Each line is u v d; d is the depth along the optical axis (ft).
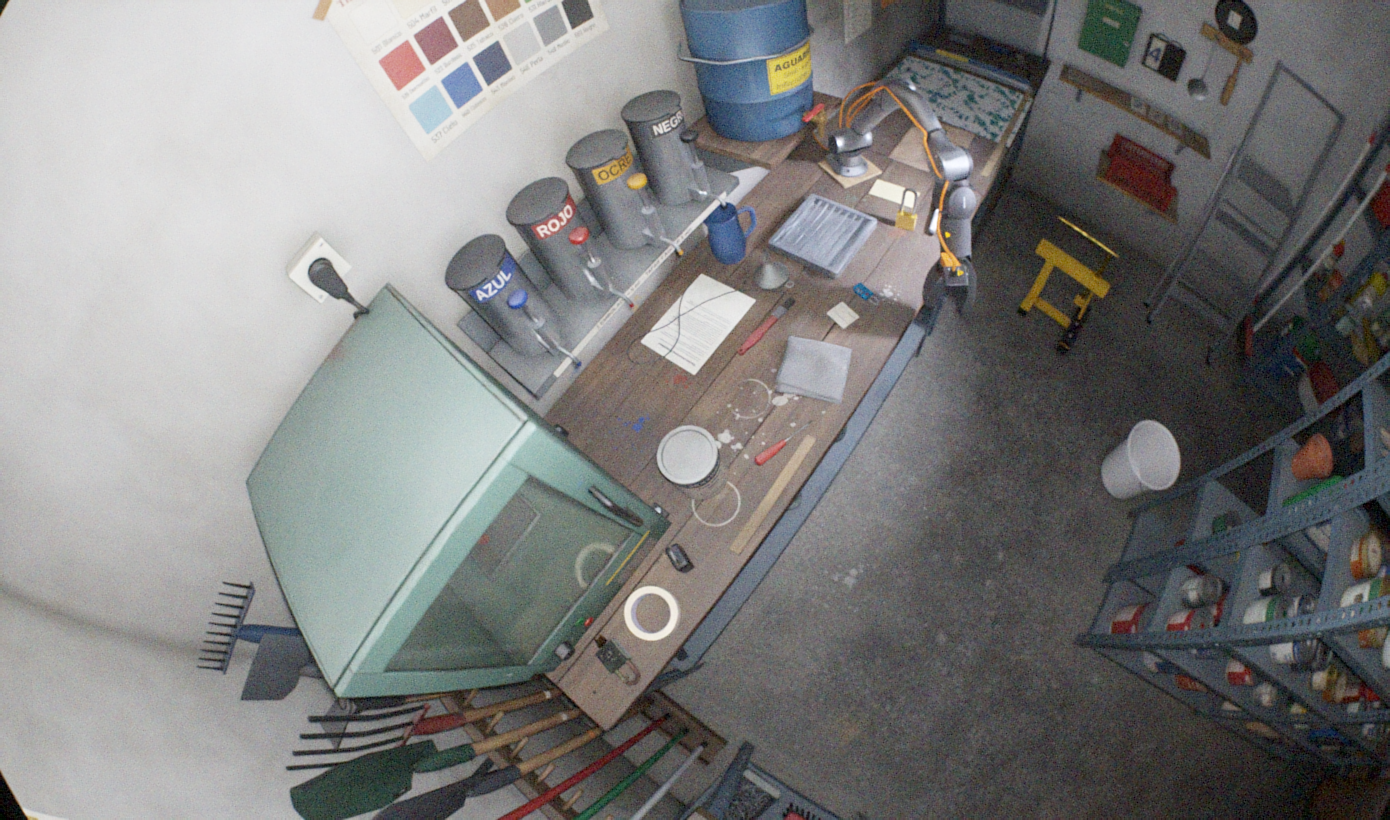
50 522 0.604
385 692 1.356
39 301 0.468
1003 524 5.245
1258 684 2.068
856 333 3.484
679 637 2.781
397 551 1.348
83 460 0.811
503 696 4.345
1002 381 6.035
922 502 5.583
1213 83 3.258
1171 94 3.950
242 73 0.949
